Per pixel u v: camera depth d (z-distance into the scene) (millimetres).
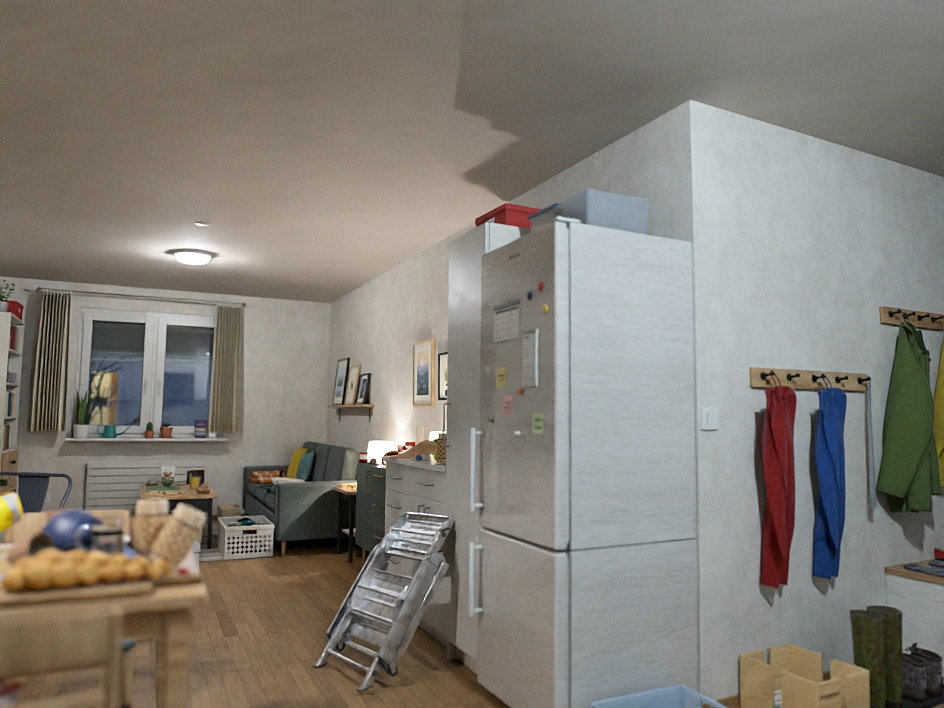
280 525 5469
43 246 5306
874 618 2636
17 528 2247
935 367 3394
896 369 3115
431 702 2683
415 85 2676
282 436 7592
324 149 3335
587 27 2257
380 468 4745
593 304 2475
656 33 2285
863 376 3094
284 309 7714
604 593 2397
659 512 2535
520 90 2709
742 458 2734
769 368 2818
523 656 2474
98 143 3258
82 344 6782
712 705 2309
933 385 3374
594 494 2411
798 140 3052
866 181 3257
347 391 6946
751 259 2849
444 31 2292
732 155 2850
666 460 2570
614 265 2533
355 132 3131
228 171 3643
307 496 5583
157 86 2684
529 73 2572
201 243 5198
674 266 2666
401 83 2661
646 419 2542
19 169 3604
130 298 7012
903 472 3002
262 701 2662
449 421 3245
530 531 2477
